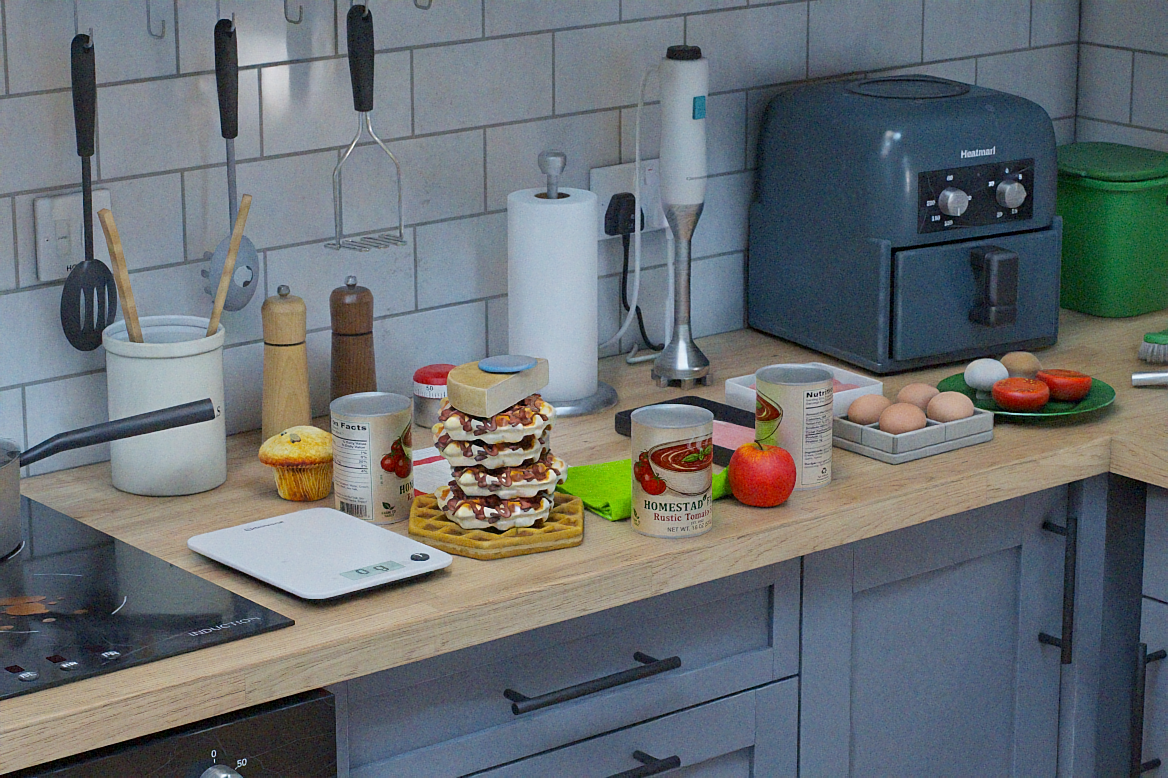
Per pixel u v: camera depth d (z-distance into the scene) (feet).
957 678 10.725
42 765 8.225
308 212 10.799
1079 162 12.403
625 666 9.682
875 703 10.476
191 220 10.493
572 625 9.465
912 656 10.549
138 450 10.035
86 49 9.886
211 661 8.550
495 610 9.075
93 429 9.563
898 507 10.114
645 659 9.613
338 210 10.600
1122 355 11.856
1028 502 10.735
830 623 10.211
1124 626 11.226
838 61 12.314
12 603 8.975
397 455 9.736
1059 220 11.793
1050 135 11.709
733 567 9.678
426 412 10.849
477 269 11.342
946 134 11.434
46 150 10.074
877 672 10.450
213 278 10.353
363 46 10.516
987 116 11.549
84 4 10.054
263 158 10.630
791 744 10.210
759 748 10.115
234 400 10.761
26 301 10.143
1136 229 12.322
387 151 10.691
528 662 9.414
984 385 11.049
